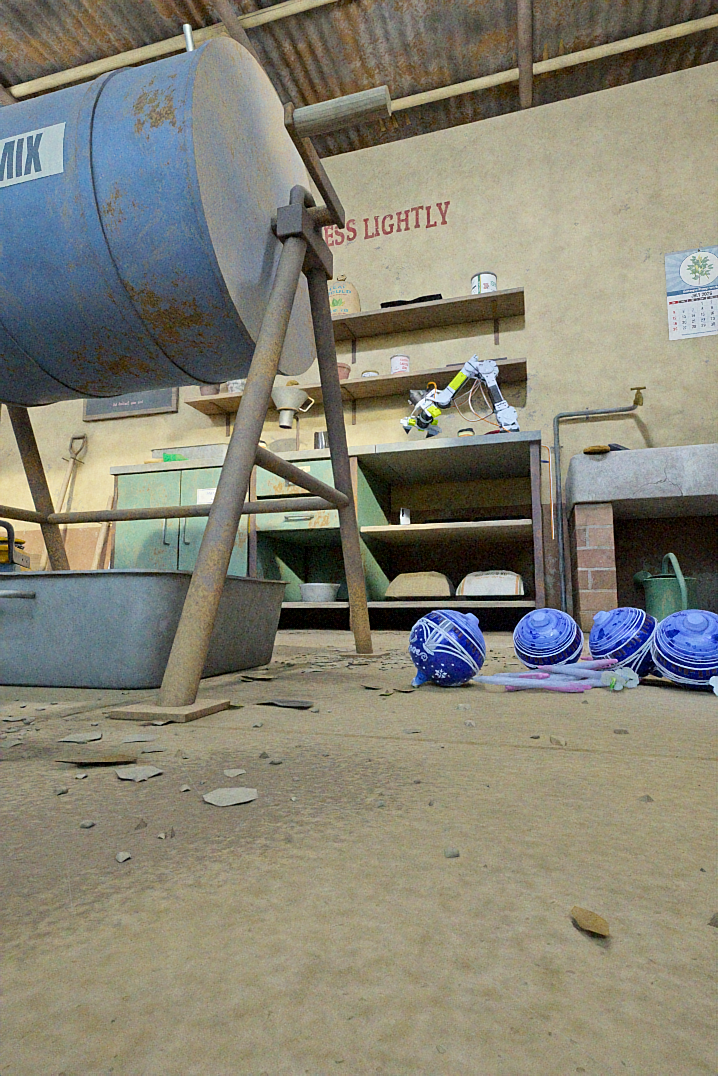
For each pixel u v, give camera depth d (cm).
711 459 222.9
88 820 27.7
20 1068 13.3
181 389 366.6
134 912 19.9
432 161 334.8
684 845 25.3
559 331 303.6
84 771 37.0
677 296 288.9
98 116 81.1
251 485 268.6
